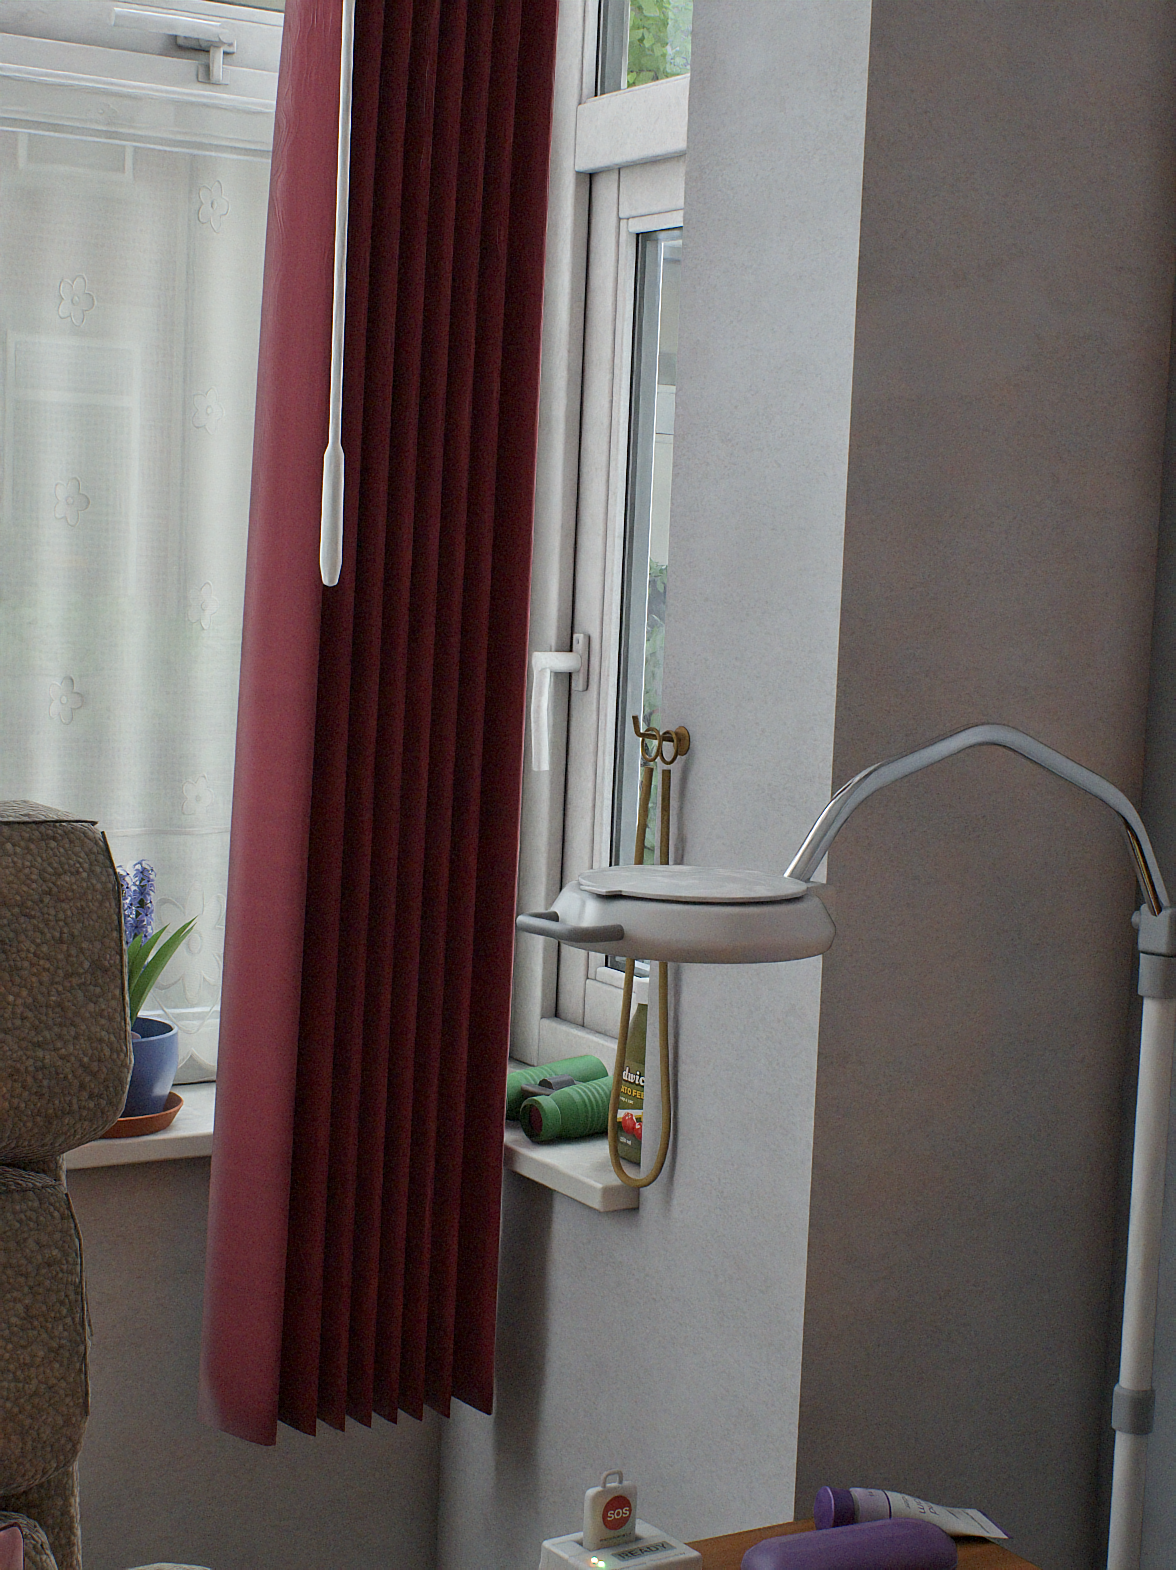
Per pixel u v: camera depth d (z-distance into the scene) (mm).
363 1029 2286
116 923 1513
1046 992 2105
